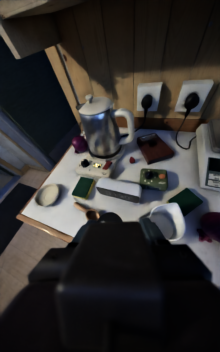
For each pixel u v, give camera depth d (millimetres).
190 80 351
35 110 1294
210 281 51
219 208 306
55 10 302
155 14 276
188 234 284
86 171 411
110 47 350
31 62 1152
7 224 1339
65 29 349
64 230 336
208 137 371
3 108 1035
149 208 335
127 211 340
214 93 361
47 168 1670
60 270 56
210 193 332
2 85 993
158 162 425
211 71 324
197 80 344
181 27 279
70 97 543
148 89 379
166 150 418
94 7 297
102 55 372
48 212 378
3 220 1379
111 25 313
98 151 416
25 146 1320
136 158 453
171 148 454
